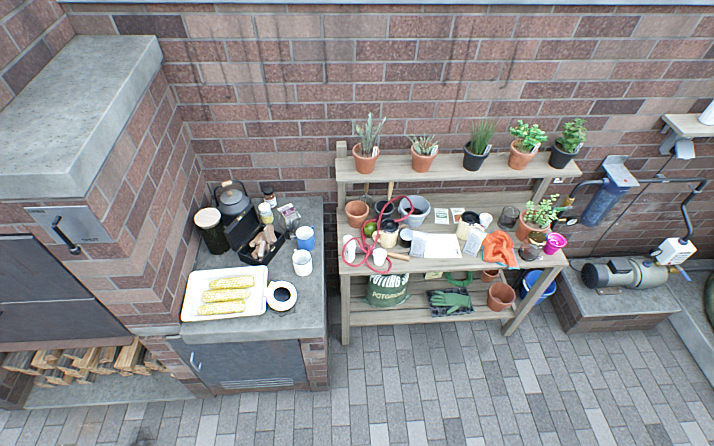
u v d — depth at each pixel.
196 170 1.692
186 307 1.460
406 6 1.287
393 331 2.427
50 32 1.156
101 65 1.145
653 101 1.649
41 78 1.087
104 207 1.003
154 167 1.293
